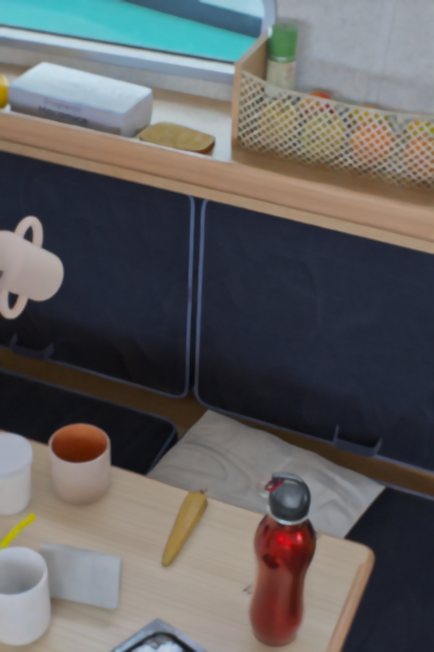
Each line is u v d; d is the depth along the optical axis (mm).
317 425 2010
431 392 1869
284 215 1754
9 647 1319
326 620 1373
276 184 1728
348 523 1839
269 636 1317
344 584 1419
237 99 1843
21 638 1302
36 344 2161
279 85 1923
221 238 1859
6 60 2131
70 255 1997
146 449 2039
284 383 1979
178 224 1877
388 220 1690
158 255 1928
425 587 1805
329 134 1782
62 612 1363
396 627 1737
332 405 1967
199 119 1973
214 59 2044
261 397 2021
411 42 1904
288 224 1796
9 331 2165
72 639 1332
